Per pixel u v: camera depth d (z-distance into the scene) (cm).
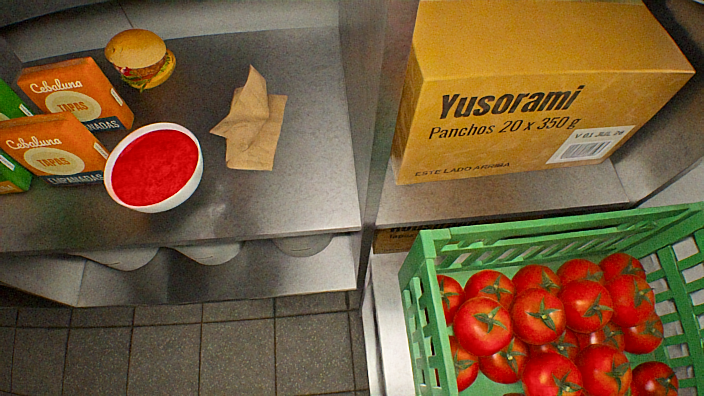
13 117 49.6
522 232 36.2
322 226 50.5
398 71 23.7
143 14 64.5
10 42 62.8
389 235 76.2
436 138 43.6
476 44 36.7
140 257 81.7
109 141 56.7
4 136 40.2
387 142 31.1
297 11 68.8
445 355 29.4
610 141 49.9
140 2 62.2
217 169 54.5
